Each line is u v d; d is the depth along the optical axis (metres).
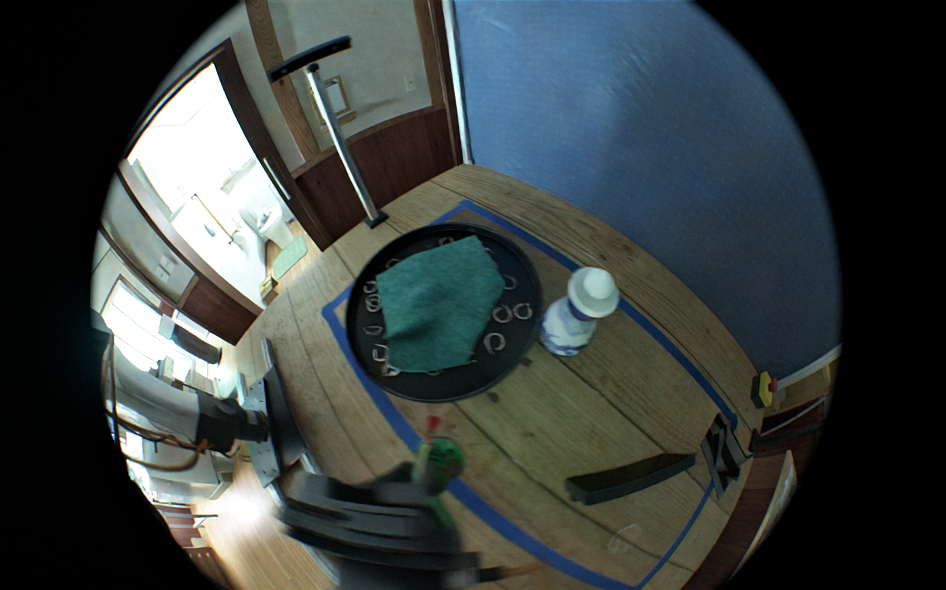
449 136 1.344
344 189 1.108
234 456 0.165
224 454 0.129
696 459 0.164
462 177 0.592
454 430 0.272
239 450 0.197
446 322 0.326
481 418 0.277
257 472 0.195
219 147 0.830
